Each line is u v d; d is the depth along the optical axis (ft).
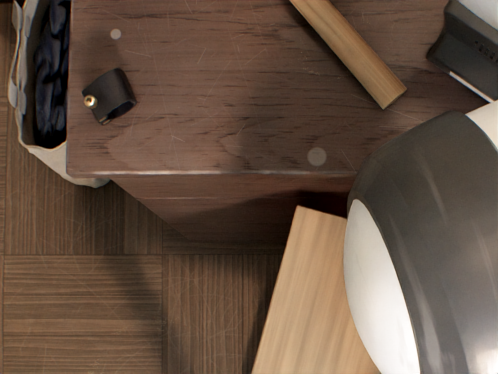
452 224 0.973
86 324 5.193
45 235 5.199
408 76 2.661
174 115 2.629
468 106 2.665
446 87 2.665
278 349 3.148
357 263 1.063
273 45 2.647
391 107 2.656
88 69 2.622
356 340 3.160
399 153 1.042
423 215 0.983
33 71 4.757
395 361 1.053
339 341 3.157
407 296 0.993
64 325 5.188
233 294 5.234
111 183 5.225
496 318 0.969
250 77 2.641
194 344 5.216
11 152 5.206
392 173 1.024
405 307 1.006
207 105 2.634
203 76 2.636
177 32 2.637
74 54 2.622
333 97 2.650
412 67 2.662
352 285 1.083
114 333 5.199
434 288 0.974
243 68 2.641
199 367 5.213
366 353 3.160
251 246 5.247
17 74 4.265
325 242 3.166
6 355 5.168
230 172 2.632
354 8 2.661
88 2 2.629
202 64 2.637
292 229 3.163
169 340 5.211
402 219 0.996
